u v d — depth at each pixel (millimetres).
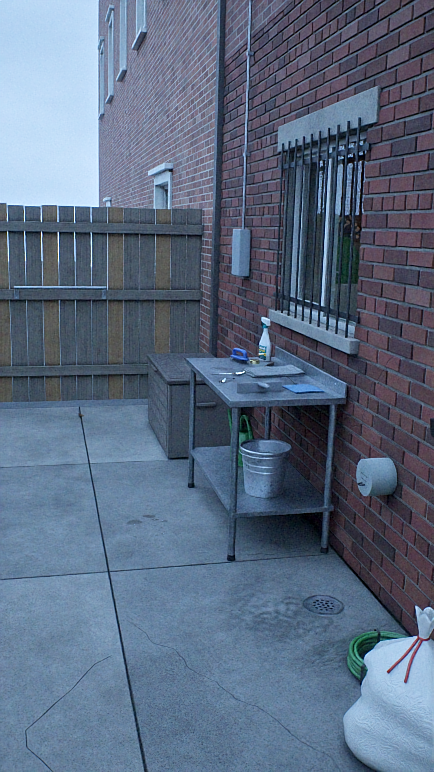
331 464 3651
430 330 2803
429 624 2151
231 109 5683
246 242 5215
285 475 4159
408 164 2921
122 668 2721
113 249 6474
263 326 4463
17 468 4936
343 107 3511
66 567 3523
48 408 6574
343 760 2262
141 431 5914
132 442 5606
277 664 2773
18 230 6221
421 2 2772
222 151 6008
